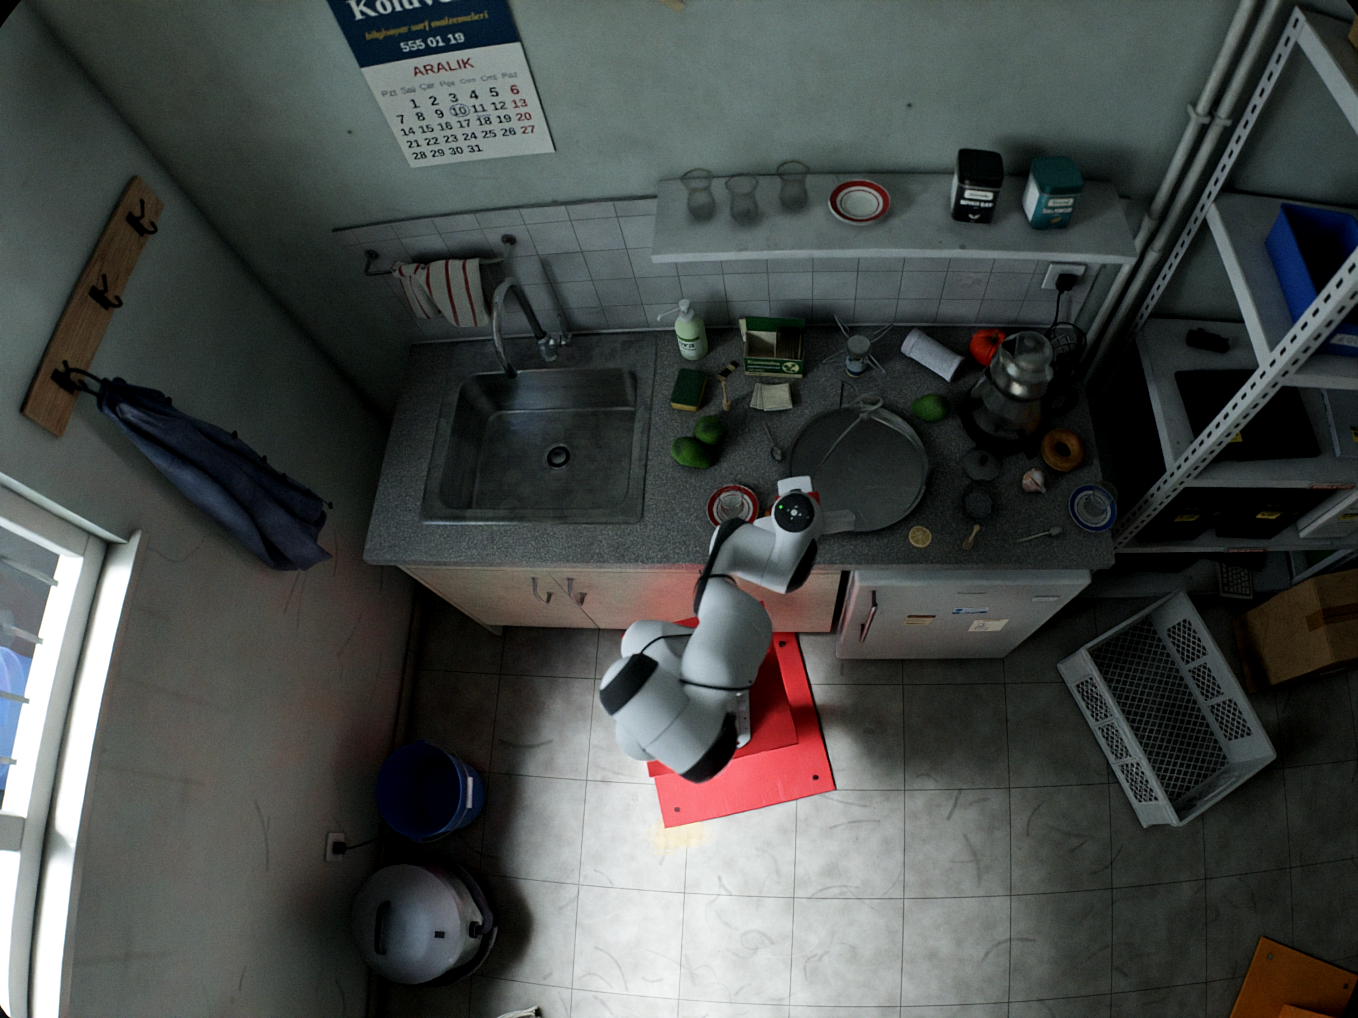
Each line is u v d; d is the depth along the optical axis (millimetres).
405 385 1939
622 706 1052
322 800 2001
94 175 1185
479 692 2533
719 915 2168
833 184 1387
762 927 2138
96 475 1262
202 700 1552
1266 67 1007
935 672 2370
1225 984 1840
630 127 1326
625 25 1121
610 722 2442
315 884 1921
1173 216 1338
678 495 1717
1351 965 1767
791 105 1259
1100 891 2030
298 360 1938
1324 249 1185
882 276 1662
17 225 1026
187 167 1376
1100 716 2238
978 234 1303
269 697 1802
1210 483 1516
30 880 1073
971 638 2085
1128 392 1906
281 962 1717
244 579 1725
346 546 2194
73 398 1178
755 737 1671
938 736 2292
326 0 1044
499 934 2213
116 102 1189
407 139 1345
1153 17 979
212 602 1605
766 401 1760
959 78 1165
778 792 2280
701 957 2124
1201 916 1940
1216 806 2063
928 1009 1975
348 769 2151
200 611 1563
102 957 1153
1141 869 2033
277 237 1603
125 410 1201
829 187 1385
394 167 1418
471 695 2532
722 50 1160
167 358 1448
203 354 1564
